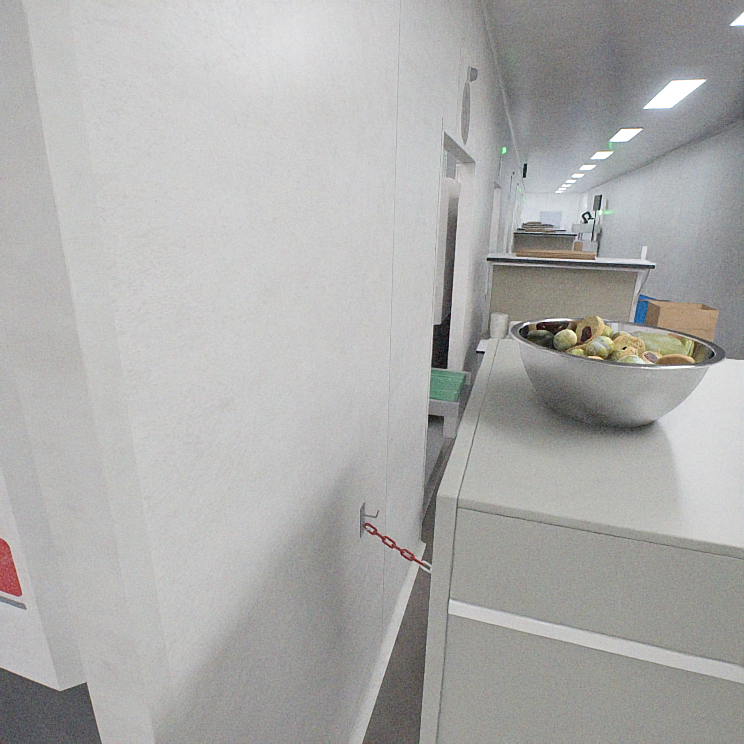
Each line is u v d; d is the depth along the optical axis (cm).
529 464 55.8
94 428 51.4
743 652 44.9
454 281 377.0
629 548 45.2
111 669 64.1
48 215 44.8
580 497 49.4
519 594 50.3
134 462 57.2
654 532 44.1
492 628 52.9
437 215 227.0
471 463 55.8
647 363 61.5
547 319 80.4
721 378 87.2
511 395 77.1
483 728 57.7
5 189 45.5
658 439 62.6
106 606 60.2
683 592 44.9
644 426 66.5
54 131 43.1
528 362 68.4
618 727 51.9
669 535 43.8
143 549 60.3
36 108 41.8
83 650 64.8
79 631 63.7
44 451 54.9
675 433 64.5
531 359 67.1
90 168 47.1
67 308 47.5
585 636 49.1
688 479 53.1
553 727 54.5
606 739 52.8
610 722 52.0
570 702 52.8
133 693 64.3
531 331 78.4
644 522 45.5
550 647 51.4
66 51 43.3
